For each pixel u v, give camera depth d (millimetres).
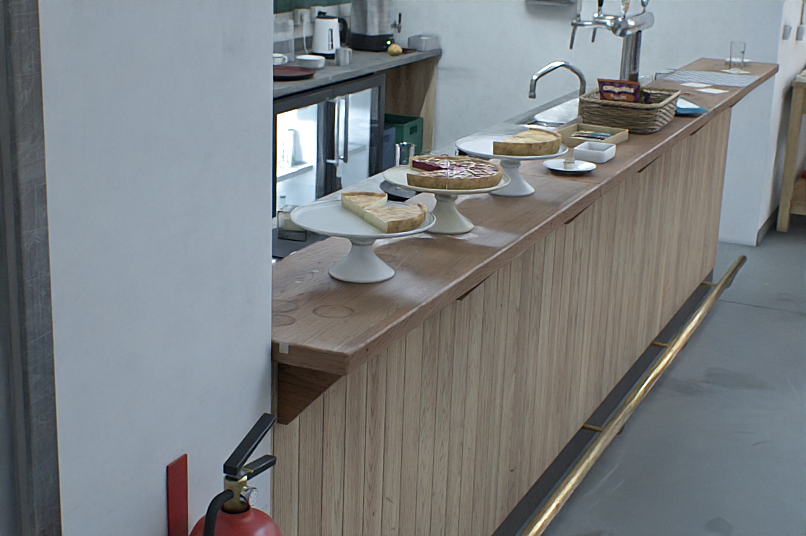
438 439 3092
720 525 3940
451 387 3127
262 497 2196
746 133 6979
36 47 1490
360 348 2132
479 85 7539
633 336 4873
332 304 2334
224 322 1994
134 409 1804
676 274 5453
